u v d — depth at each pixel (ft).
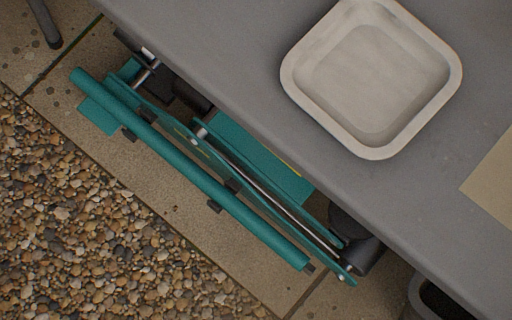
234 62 3.036
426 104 2.937
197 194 5.420
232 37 3.058
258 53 3.044
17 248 5.344
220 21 3.073
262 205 5.185
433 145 2.967
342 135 2.905
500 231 2.897
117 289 5.285
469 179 2.938
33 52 5.641
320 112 2.924
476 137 2.975
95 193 5.432
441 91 2.944
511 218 2.907
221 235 5.359
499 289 2.851
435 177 2.940
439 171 2.945
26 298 5.284
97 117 5.267
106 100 5.181
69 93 5.576
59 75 5.605
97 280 5.298
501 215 2.909
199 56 3.041
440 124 2.985
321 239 5.356
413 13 3.083
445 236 2.892
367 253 5.143
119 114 5.167
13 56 5.633
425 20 3.077
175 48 3.047
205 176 5.075
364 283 5.294
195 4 3.088
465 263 2.871
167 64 3.109
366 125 2.969
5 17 5.698
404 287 5.290
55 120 5.532
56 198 5.422
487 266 2.869
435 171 2.945
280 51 3.047
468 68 3.035
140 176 5.447
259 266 5.314
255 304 5.264
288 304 5.259
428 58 3.016
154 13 3.079
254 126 2.986
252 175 5.157
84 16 5.703
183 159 5.096
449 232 2.895
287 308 5.253
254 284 5.287
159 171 5.455
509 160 2.955
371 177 2.939
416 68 3.020
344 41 3.043
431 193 2.927
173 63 3.051
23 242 5.354
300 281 5.293
